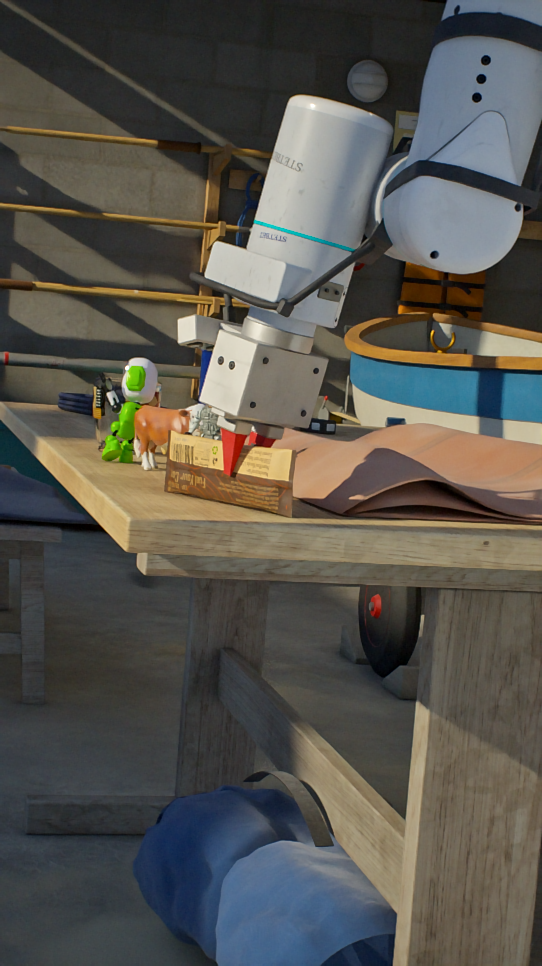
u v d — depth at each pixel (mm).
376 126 1365
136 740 3506
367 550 1359
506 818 1638
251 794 2391
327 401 7769
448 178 1254
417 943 1629
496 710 1622
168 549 1319
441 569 1586
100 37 7326
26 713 3669
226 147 7194
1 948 2292
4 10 7213
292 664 4462
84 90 7335
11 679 4002
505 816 1637
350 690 4186
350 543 1355
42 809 2806
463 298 7782
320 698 4064
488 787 1629
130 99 7388
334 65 7596
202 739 2866
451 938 1638
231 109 7503
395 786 3301
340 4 7570
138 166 7430
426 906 1627
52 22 7268
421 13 7668
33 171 7321
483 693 1616
